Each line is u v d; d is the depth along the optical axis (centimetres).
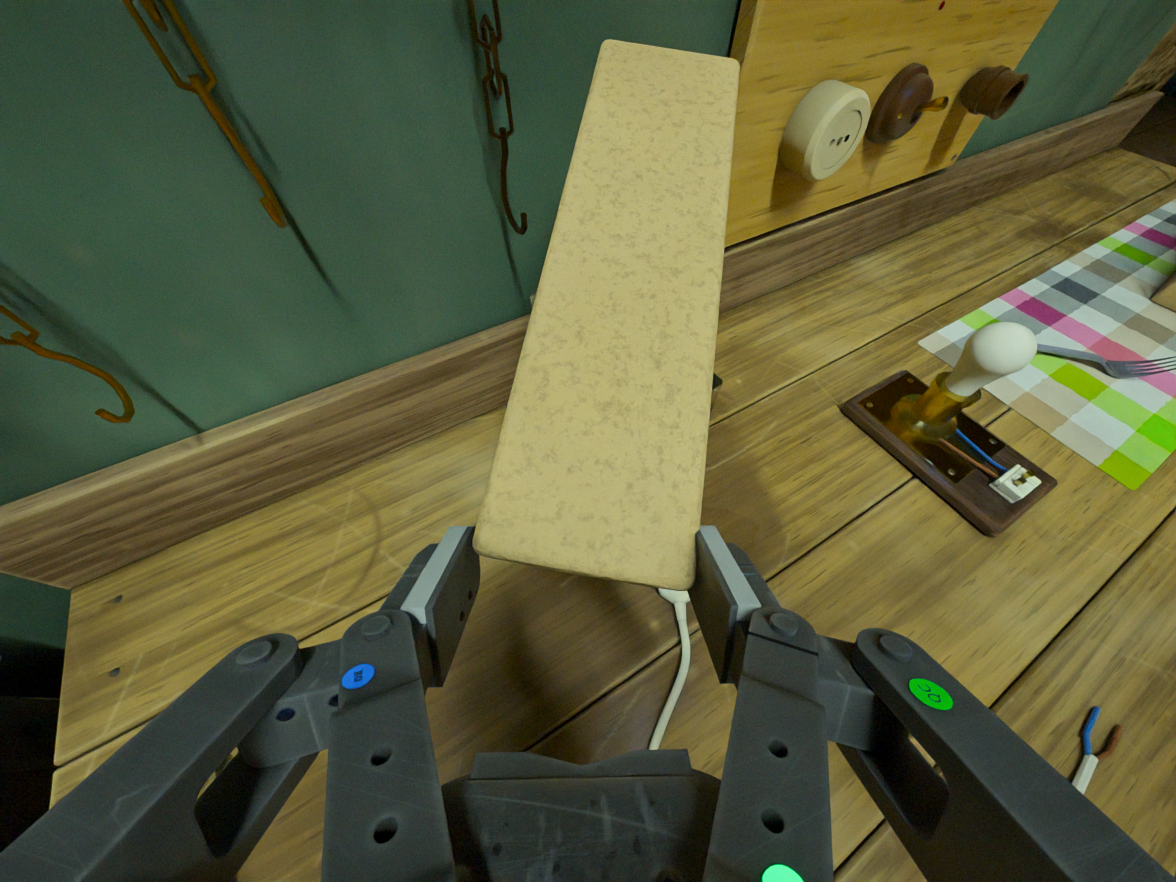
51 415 25.8
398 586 9.9
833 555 35.7
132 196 20.9
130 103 18.8
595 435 12.5
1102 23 54.1
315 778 26.9
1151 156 288.0
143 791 5.3
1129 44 61.8
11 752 33.3
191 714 6.3
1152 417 44.7
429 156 26.3
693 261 14.6
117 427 28.2
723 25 29.8
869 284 57.5
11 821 31.9
